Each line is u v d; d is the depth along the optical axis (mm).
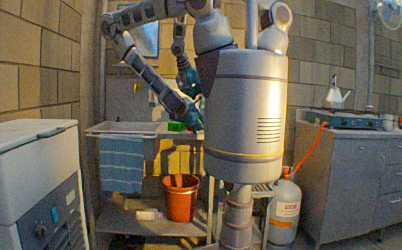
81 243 864
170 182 1756
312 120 1707
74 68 1525
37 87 1067
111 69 1931
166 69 1971
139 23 896
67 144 757
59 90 1320
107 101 1772
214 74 798
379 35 2085
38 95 1081
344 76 2109
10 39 806
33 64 1013
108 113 1785
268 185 1453
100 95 1826
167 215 1636
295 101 2099
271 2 909
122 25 925
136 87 1687
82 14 1575
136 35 1713
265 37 898
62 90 1361
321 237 1458
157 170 2081
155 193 2106
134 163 1279
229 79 757
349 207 1448
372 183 1444
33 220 524
